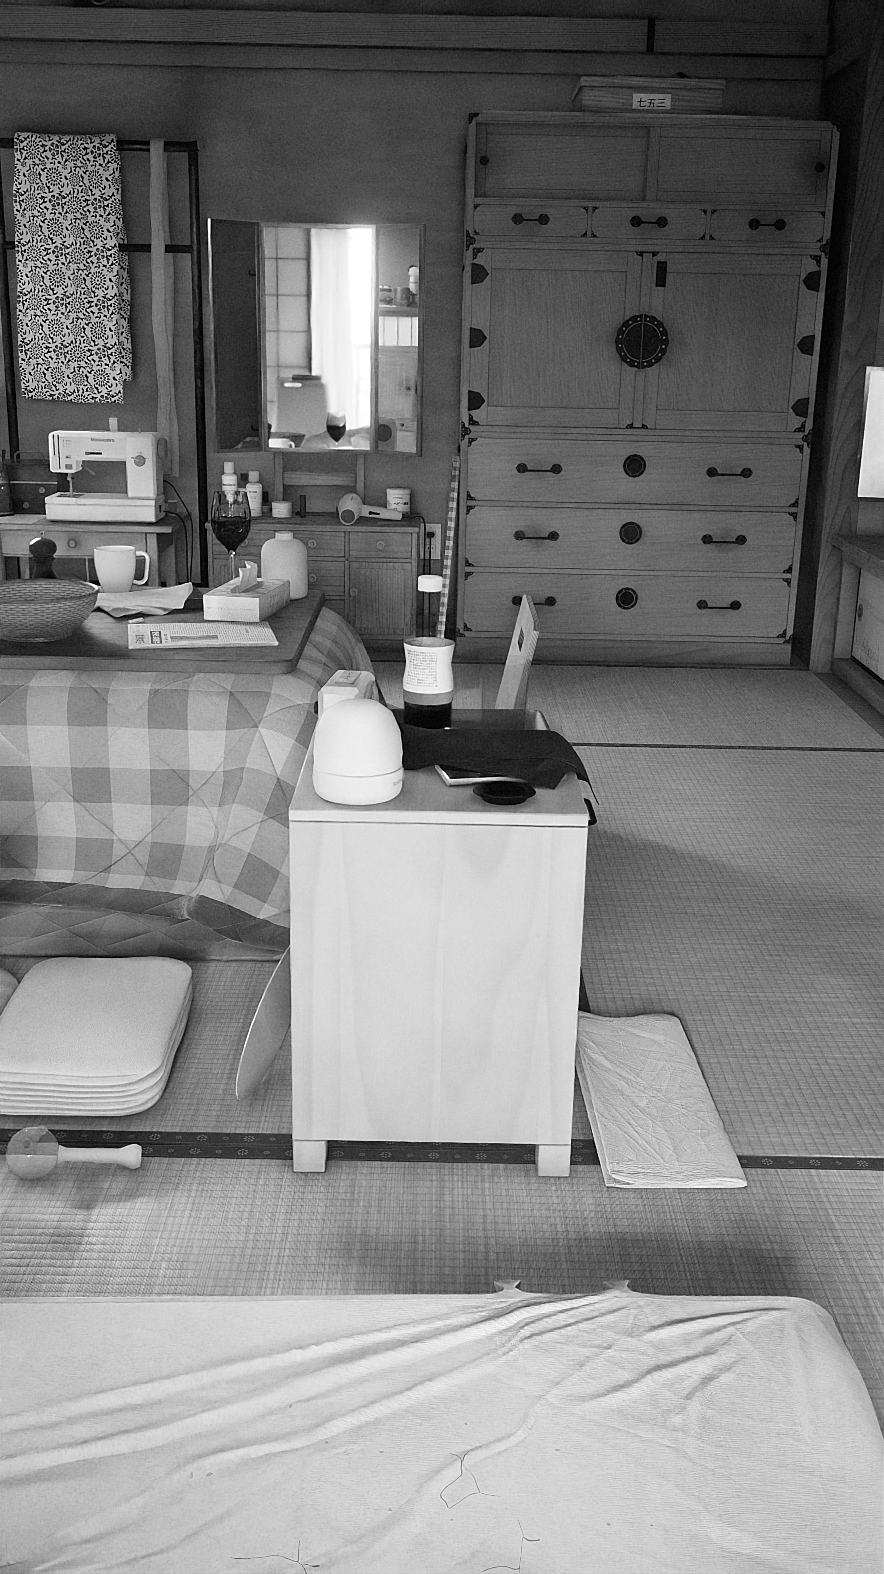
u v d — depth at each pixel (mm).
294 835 1659
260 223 4558
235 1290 1569
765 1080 2037
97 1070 1881
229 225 4492
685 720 3936
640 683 4343
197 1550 1125
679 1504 1178
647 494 4466
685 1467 1218
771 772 3482
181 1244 1646
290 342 4667
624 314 4309
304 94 4579
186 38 4491
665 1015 2193
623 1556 1129
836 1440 1244
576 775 1803
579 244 4249
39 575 2929
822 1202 1752
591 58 4537
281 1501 1175
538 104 4587
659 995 2293
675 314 4312
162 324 4699
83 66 4555
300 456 4914
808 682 4402
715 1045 2135
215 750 2562
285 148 4626
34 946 2403
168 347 4723
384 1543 1137
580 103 4252
